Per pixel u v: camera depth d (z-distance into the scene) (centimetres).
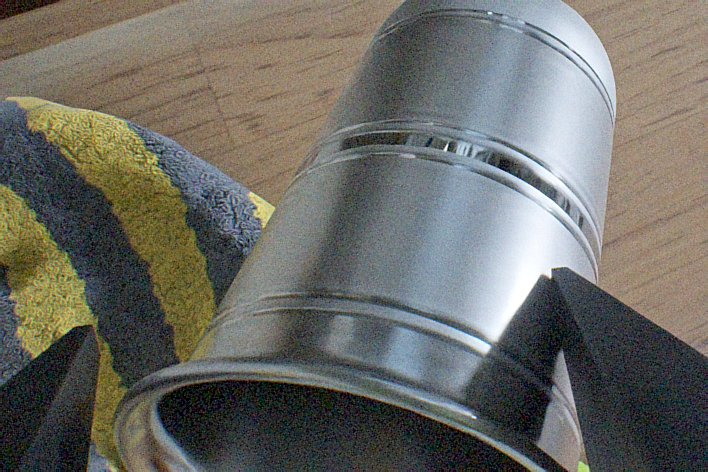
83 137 27.5
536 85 18.8
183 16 31.3
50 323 26.7
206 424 17.5
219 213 27.2
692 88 34.6
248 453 18.2
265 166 31.0
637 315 14.7
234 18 31.6
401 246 15.5
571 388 15.5
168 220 27.4
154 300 27.4
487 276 15.6
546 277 16.4
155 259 27.5
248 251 26.8
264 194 30.9
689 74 34.6
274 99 31.5
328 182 16.9
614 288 32.7
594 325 14.5
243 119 31.2
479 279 15.5
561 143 18.4
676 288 33.2
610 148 20.5
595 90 20.1
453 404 13.4
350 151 17.4
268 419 18.7
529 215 16.9
